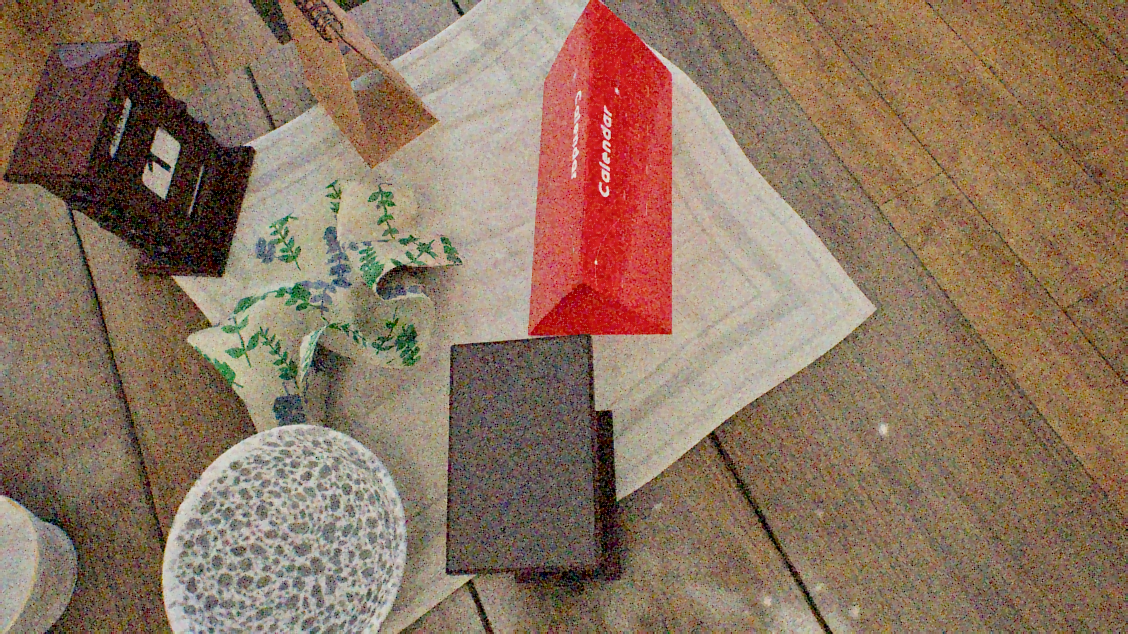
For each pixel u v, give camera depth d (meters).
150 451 0.606
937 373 0.534
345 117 0.656
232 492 0.541
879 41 1.553
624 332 0.577
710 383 0.554
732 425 0.543
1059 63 1.477
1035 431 0.512
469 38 0.693
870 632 0.487
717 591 0.509
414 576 0.541
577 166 0.538
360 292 0.602
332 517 0.562
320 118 0.688
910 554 0.499
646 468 0.541
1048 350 1.305
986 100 1.475
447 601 0.533
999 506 0.500
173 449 0.604
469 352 0.426
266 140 0.688
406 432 0.578
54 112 0.533
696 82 0.642
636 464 0.543
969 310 1.347
